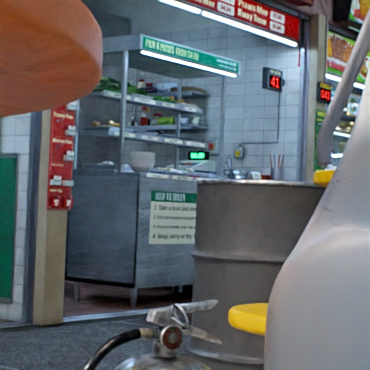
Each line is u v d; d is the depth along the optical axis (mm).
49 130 4650
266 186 2551
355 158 491
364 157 487
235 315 1741
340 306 415
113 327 4682
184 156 7685
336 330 415
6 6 347
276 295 431
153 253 5690
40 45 407
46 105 630
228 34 7466
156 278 5719
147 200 5634
